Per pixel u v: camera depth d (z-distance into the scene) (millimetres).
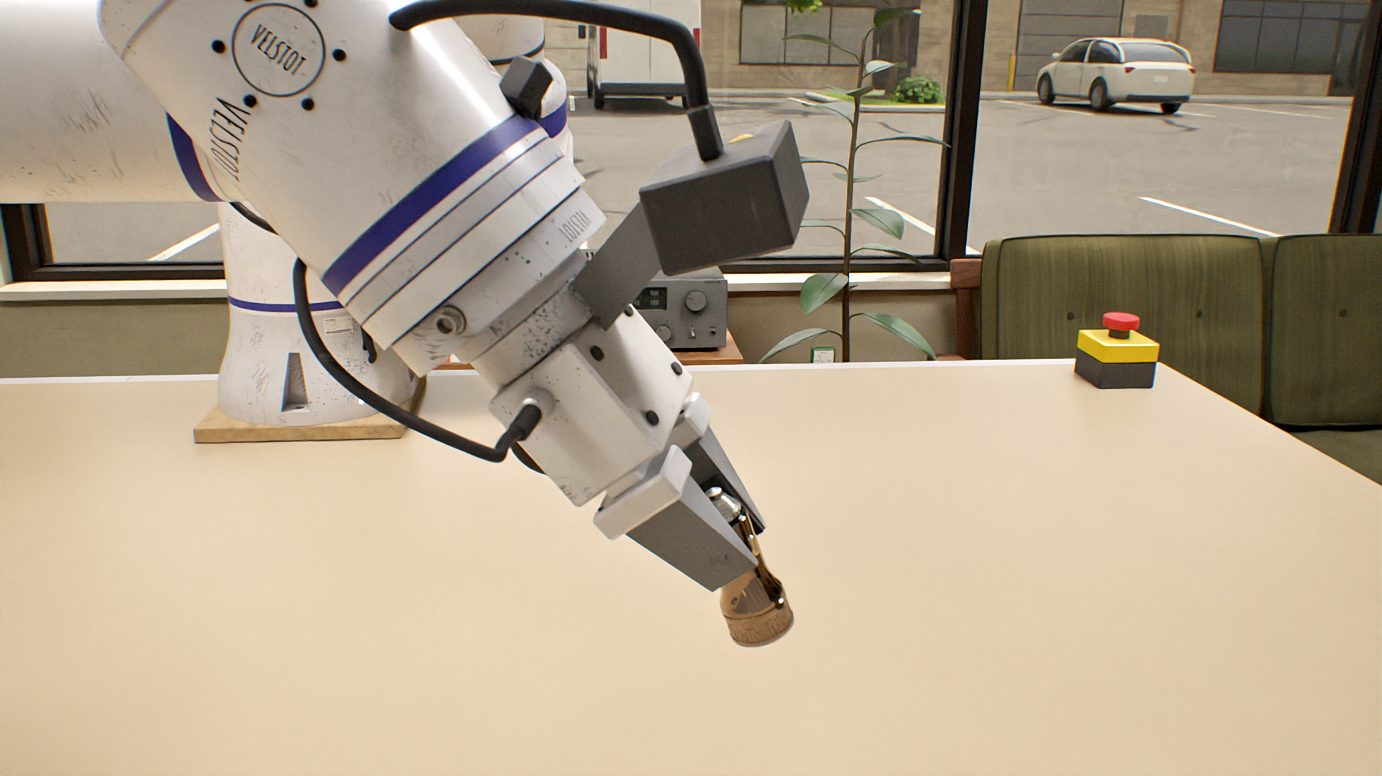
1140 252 2331
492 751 602
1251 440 1095
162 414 1124
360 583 784
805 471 1001
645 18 348
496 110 372
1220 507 934
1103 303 2311
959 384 1261
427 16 353
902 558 835
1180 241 2346
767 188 344
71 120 450
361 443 1053
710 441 448
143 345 2403
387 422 1063
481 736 615
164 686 656
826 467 1011
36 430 1073
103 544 837
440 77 360
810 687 667
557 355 382
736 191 346
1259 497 956
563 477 401
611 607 757
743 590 434
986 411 1170
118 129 454
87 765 583
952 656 702
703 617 746
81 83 446
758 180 343
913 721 634
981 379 1281
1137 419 1152
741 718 635
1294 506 938
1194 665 695
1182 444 1081
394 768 587
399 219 355
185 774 578
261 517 888
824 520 899
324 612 744
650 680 672
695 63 352
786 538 866
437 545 845
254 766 586
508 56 957
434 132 355
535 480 971
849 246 2166
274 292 1029
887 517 906
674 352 2142
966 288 2506
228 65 342
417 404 1166
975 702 653
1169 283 2327
